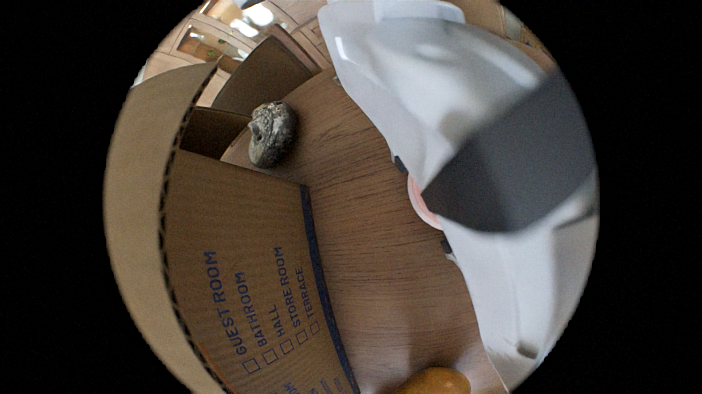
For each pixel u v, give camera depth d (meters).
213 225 0.075
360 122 0.167
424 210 0.089
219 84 0.784
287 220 0.140
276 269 0.111
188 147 0.099
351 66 0.055
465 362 0.072
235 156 0.326
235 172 0.100
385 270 0.136
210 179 0.078
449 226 0.051
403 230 0.134
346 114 0.177
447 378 0.051
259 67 0.208
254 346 0.062
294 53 0.212
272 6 0.293
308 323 0.116
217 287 0.063
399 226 0.136
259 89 0.263
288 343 0.087
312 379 0.079
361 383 0.118
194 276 0.051
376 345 0.125
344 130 0.175
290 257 0.129
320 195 0.179
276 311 0.094
